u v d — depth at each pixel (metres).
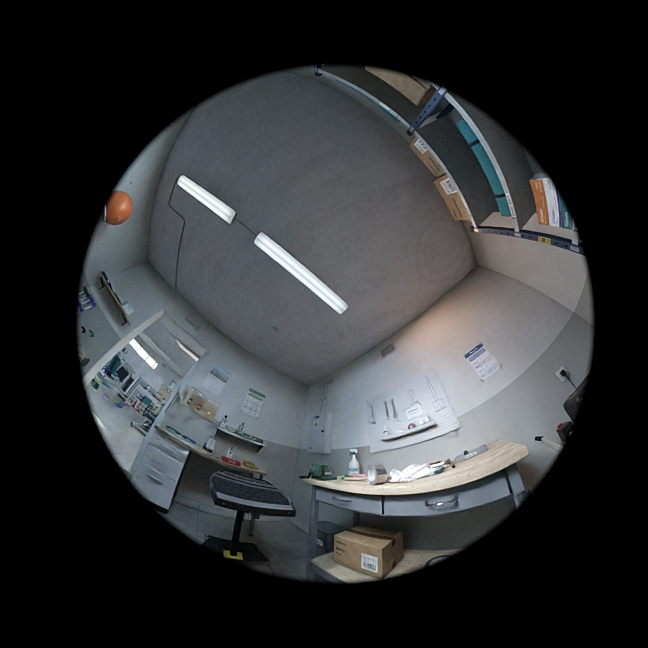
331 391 2.038
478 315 0.909
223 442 0.971
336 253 1.243
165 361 3.272
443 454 0.527
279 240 1.160
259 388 1.878
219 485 0.272
